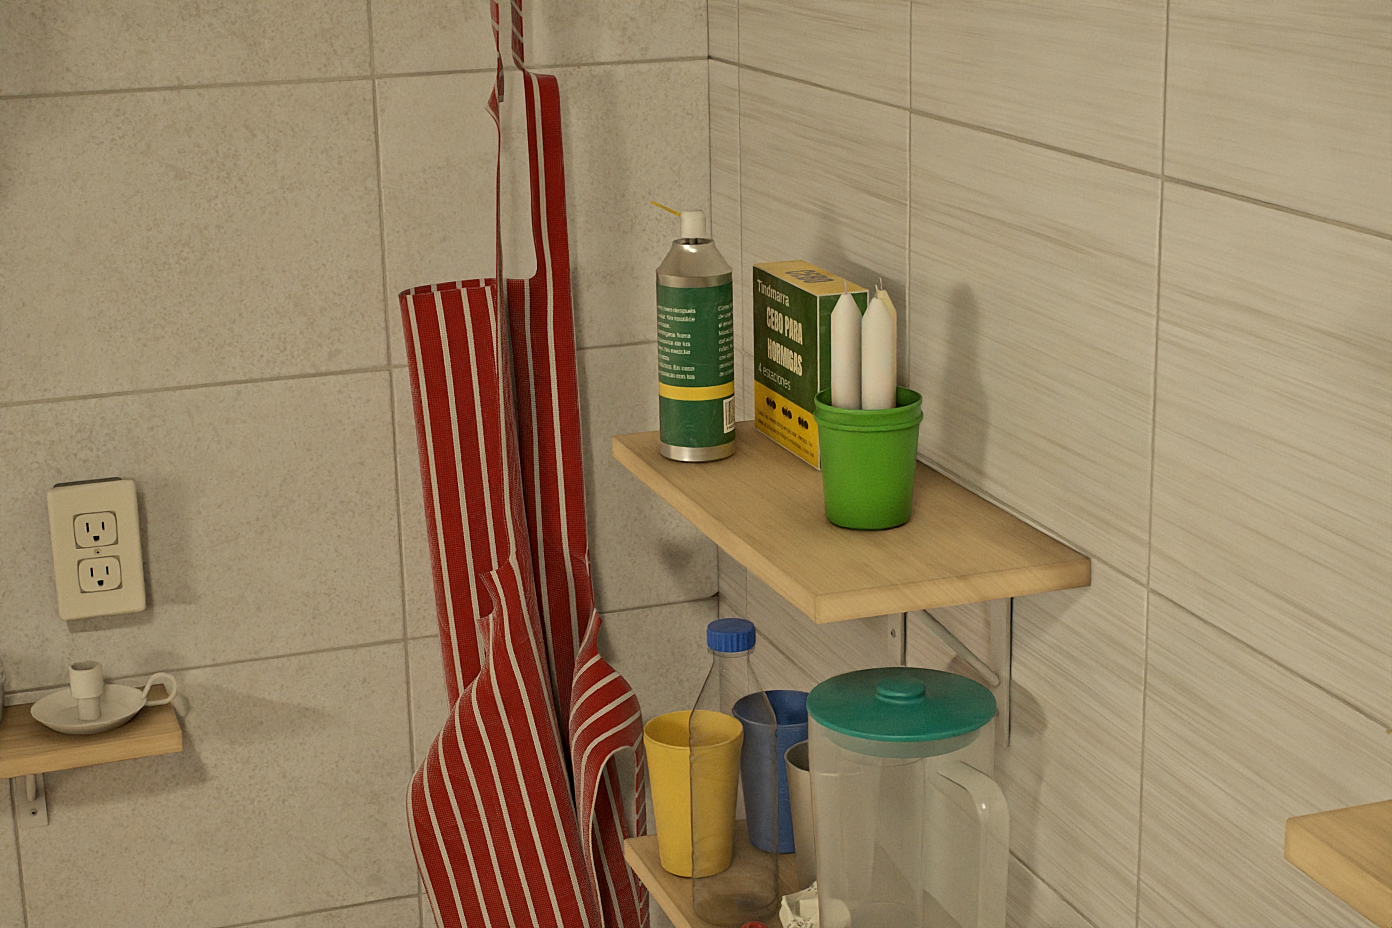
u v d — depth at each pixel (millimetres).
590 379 2100
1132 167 1386
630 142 2056
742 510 1609
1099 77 1410
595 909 2091
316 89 1953
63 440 1956
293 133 1956
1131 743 1464
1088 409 1468
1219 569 1341
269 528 2035
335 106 1962
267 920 2128
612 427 2119
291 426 2019
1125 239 1401
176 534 2009
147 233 1937
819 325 1671
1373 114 1156
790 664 2033
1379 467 1184
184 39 1907
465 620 2052
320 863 2130
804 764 1807
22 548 1967
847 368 1545
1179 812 1416
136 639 2020
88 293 1933
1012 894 1654
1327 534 1234
